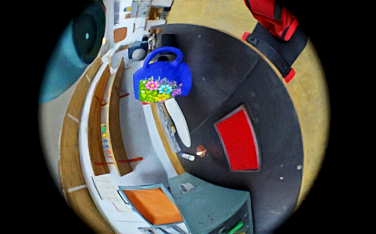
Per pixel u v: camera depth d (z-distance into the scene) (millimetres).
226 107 114
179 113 269
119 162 297
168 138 499
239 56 62
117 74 581
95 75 670
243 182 81
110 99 422
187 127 250
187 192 162
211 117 151
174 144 418
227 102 109
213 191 120
